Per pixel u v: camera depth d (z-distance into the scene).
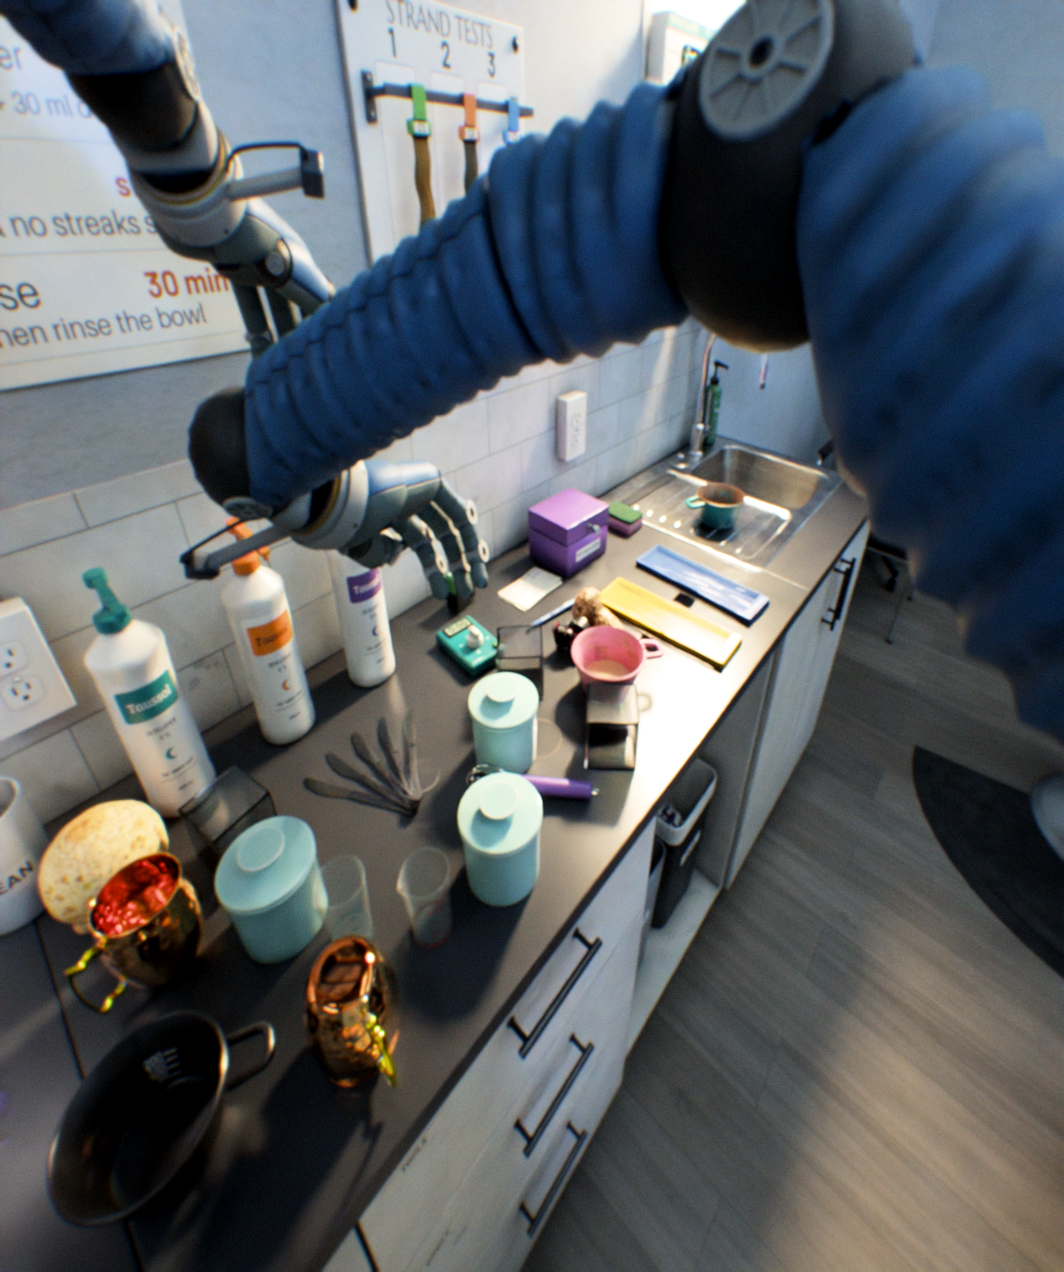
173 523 0.764
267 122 0.721
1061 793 2.029
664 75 1.202
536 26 0.985
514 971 0.622
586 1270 1.139
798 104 0.188
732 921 1.688
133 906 0.620
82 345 0.643
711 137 0.205
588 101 1.128
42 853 0.658
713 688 0.979
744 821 1.518
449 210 0.293
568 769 0.840
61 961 0.624
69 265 0.616
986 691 2.484
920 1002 1.524
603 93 1.153
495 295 0.283
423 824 0.764
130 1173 0.489
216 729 0.888
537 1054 0.777
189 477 0.763
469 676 0.994
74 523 0.682
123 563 0.733
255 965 0.622
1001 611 0.163
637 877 0.895
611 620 1.050
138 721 0.687
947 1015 1.501
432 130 0.876
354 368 0.332
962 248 0.157
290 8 0.706
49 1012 0.586
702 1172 1.254
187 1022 0.526
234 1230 0.466
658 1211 1.205
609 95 1.168
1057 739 0.176
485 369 0.322
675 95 0.227
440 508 0.687
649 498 1.573
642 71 1.219
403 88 0.778
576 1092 0.999
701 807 1.405
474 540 0.723
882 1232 1.188
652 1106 1.343
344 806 0.783
